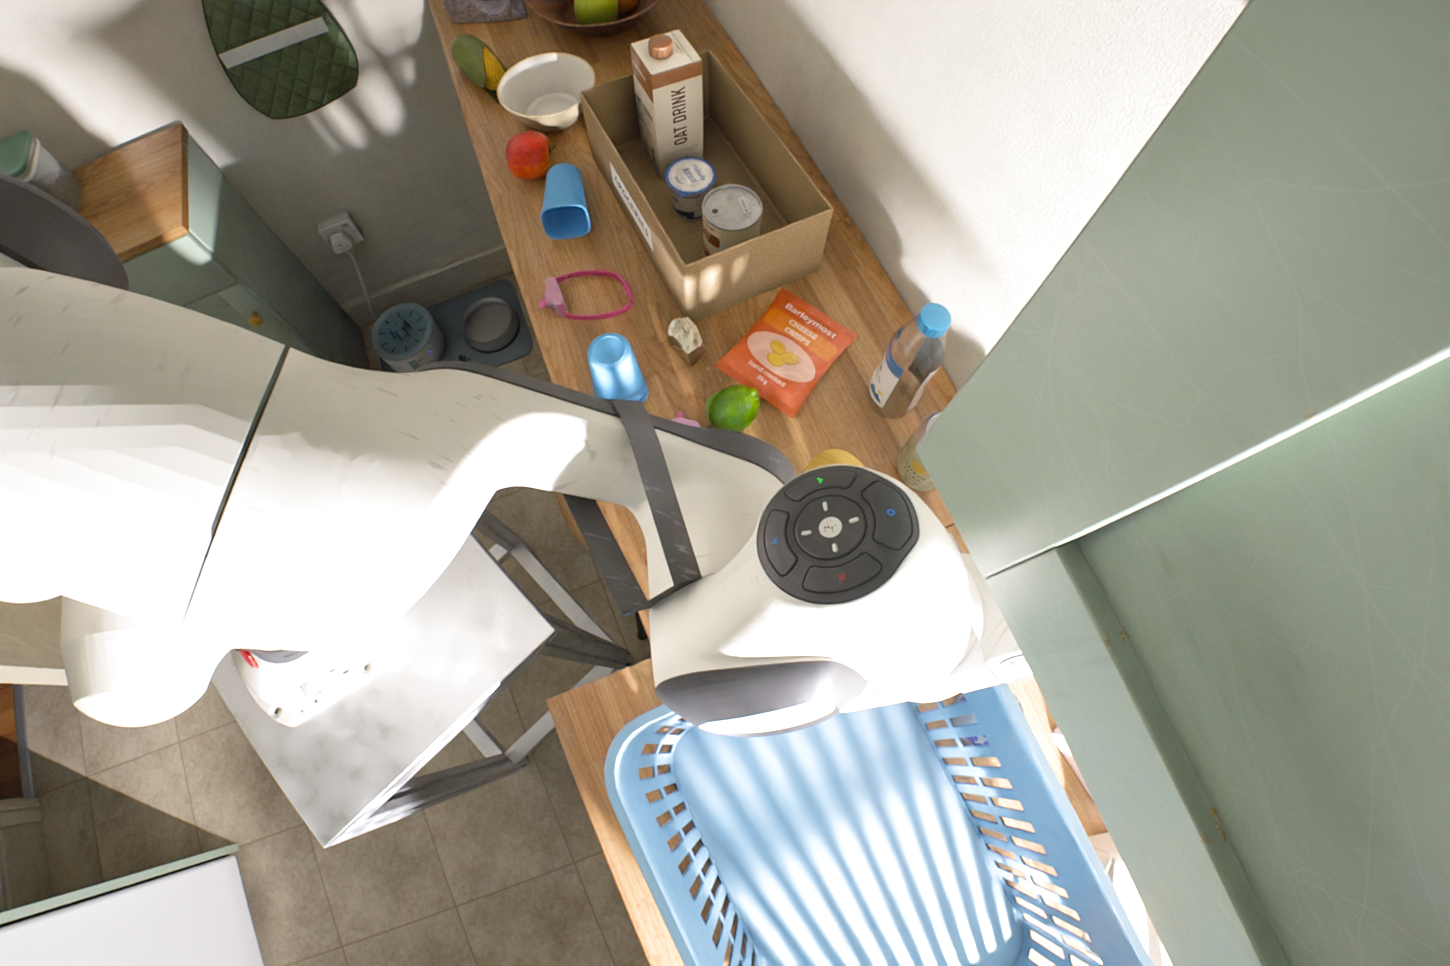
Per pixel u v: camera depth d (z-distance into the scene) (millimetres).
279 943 1306
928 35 613
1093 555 189
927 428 707
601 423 339
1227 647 146
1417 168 71
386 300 1828
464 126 1446
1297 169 86
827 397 838
